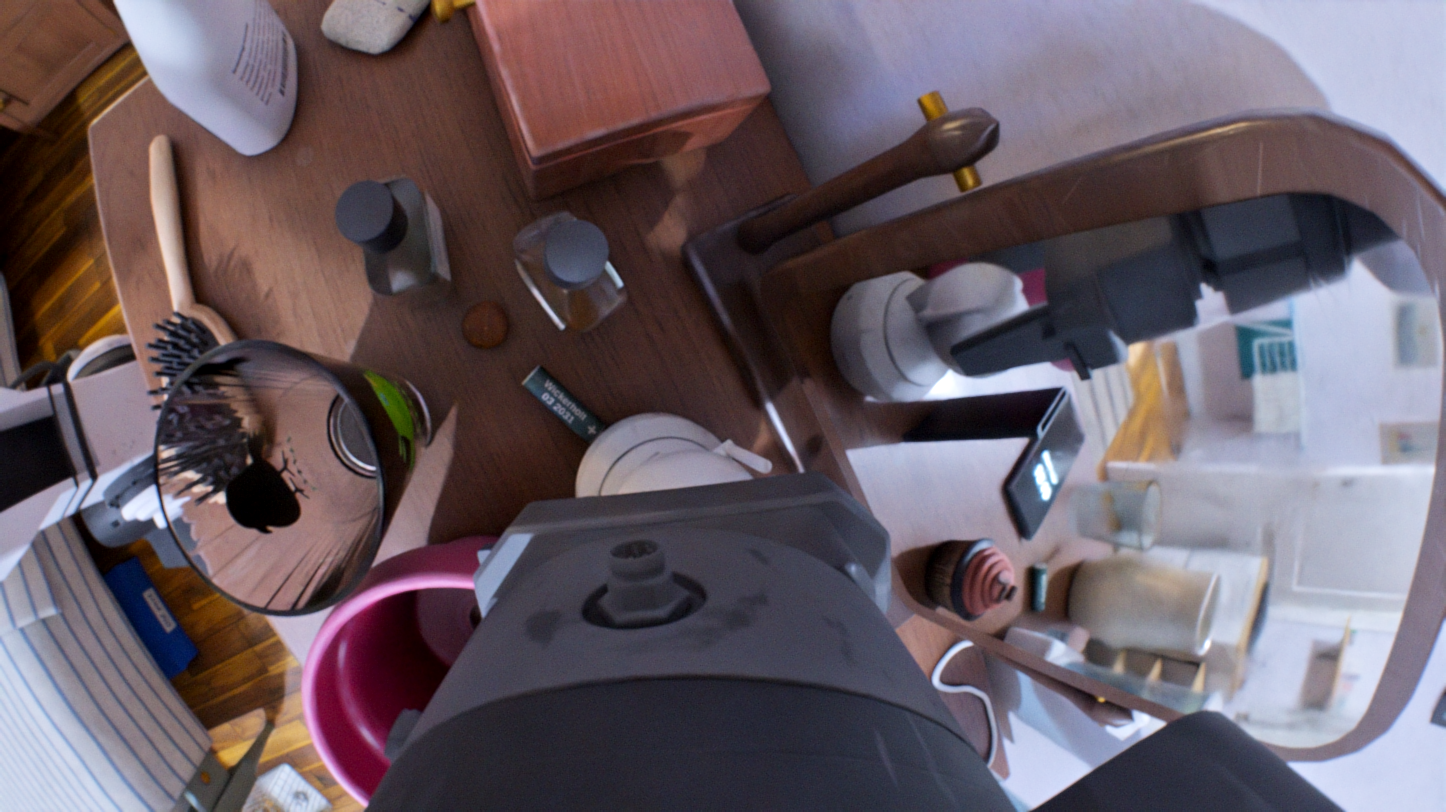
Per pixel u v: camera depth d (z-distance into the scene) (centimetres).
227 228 23.7
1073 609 19.3
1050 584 20.0
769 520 14.0
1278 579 10.2
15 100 42.6
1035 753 45.3
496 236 28.8
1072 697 22.1
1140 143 10.0
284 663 97.6
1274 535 10.1
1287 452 9.2
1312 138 5.9
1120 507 15.2
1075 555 18.0
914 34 23.4
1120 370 13.3
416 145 27.0
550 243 19.4
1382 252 5.3
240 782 71.8
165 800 49.1
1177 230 9.9
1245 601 11.5
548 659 5.4
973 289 16.9
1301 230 7.0
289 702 97.8
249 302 24.6
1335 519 8.1
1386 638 6.5
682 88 23.3
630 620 6.1
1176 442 12.4
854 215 36.6
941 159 15.2
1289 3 7.8
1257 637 11.2
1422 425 5.2
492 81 25.6
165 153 20.6
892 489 27.6
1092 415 14.9
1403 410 5.7
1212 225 9.0
